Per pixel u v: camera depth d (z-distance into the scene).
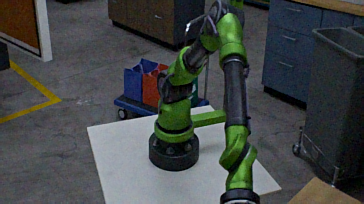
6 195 2.508
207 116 1.250
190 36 4.965
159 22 4.858
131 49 4.908
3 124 3.271
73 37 5.274
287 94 3.625
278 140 3.133
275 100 3.749
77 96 3.747
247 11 6.634
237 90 0.722
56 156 2.888
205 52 0.929
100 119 3.373
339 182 2.684
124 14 5.400
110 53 4.771
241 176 0.632
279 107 3.625
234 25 0.805
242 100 0.715
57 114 3.436
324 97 2.512
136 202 1.034
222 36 0.801
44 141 3.059
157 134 1.155
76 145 3.019
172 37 4.740
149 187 1.088
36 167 2.769
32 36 2.819
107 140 1.291
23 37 2.916
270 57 3.666
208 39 0.896
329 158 2.523
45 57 2.816
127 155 1.219
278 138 3.159
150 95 3.186
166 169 1.152
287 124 3.357
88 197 2.505
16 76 4.127
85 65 4.425
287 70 3.559
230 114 0.701
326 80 2.464
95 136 1.311
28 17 2.778
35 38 2.798
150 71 3.475
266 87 3.877
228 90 0.729
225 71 0.758
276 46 3.584
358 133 2.391
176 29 4.741
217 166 1.178
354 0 3.099
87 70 4.301
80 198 2.496
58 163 2.814
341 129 2.372
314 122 2.656
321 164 2.616
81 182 2.634
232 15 0.826
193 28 4.963
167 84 1.088
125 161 1.192
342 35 2.613
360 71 2.202
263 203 2.486
